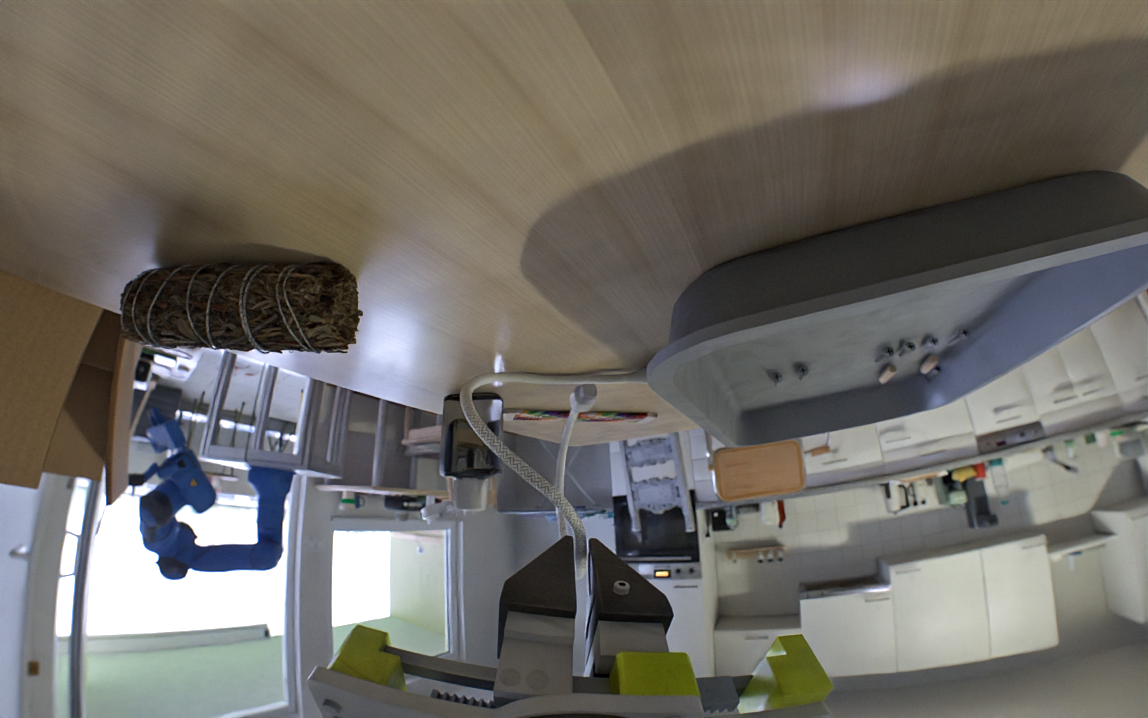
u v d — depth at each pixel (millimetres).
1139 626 799
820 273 94
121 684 1179
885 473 1702
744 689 97
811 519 2277
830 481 1856
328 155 69
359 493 2007
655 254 116
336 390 2143
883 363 223
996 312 145
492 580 3031
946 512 1794
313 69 50
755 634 1956
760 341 178
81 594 722
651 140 75
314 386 1159
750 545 2438
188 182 65
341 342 104
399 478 2503
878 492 2088
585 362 204
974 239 71
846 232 96
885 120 63
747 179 85
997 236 67
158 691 1291
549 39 53
